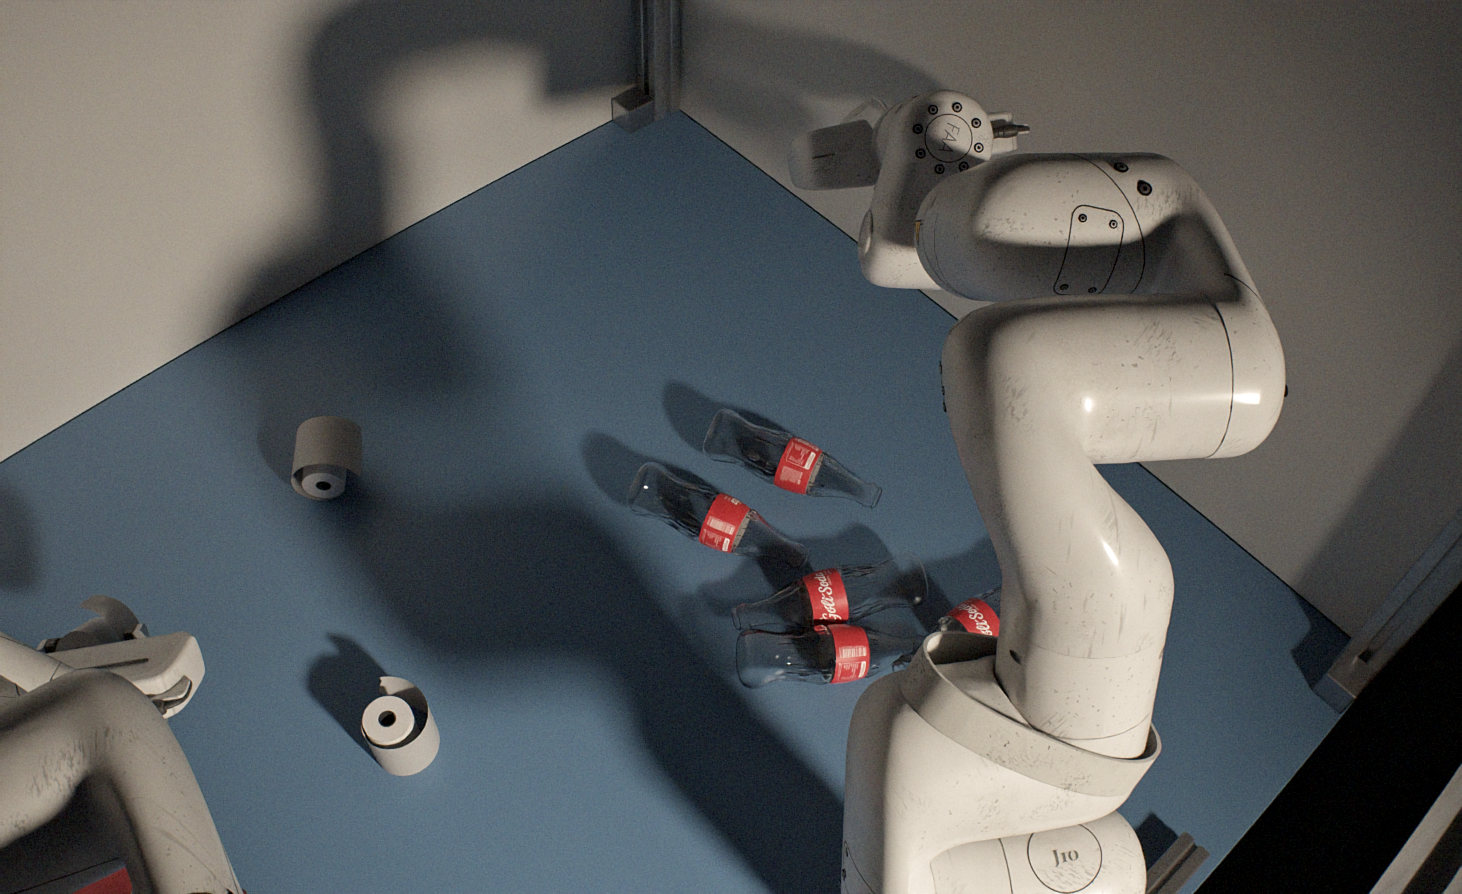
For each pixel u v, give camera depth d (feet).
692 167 4.988
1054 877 2.140
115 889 3.097
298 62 3.910
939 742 1.967
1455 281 2.829
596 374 4.318
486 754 3.458
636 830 3.337
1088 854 2.163
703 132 5.126
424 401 4.227
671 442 4.149
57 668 2.290
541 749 3.475
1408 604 3.342
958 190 2.281
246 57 3.756
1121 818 2.256
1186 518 4.010
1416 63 2.618
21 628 3.626
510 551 3.874
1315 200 3.050
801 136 3.459
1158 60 3.214
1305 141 2.981
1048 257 2.153
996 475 1.855
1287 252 3.210
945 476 4.092
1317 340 3.279
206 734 3.450
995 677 2.079
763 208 4.851
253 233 4.228
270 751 3.430
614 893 3.225
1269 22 2.878
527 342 4.399
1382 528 3.417
